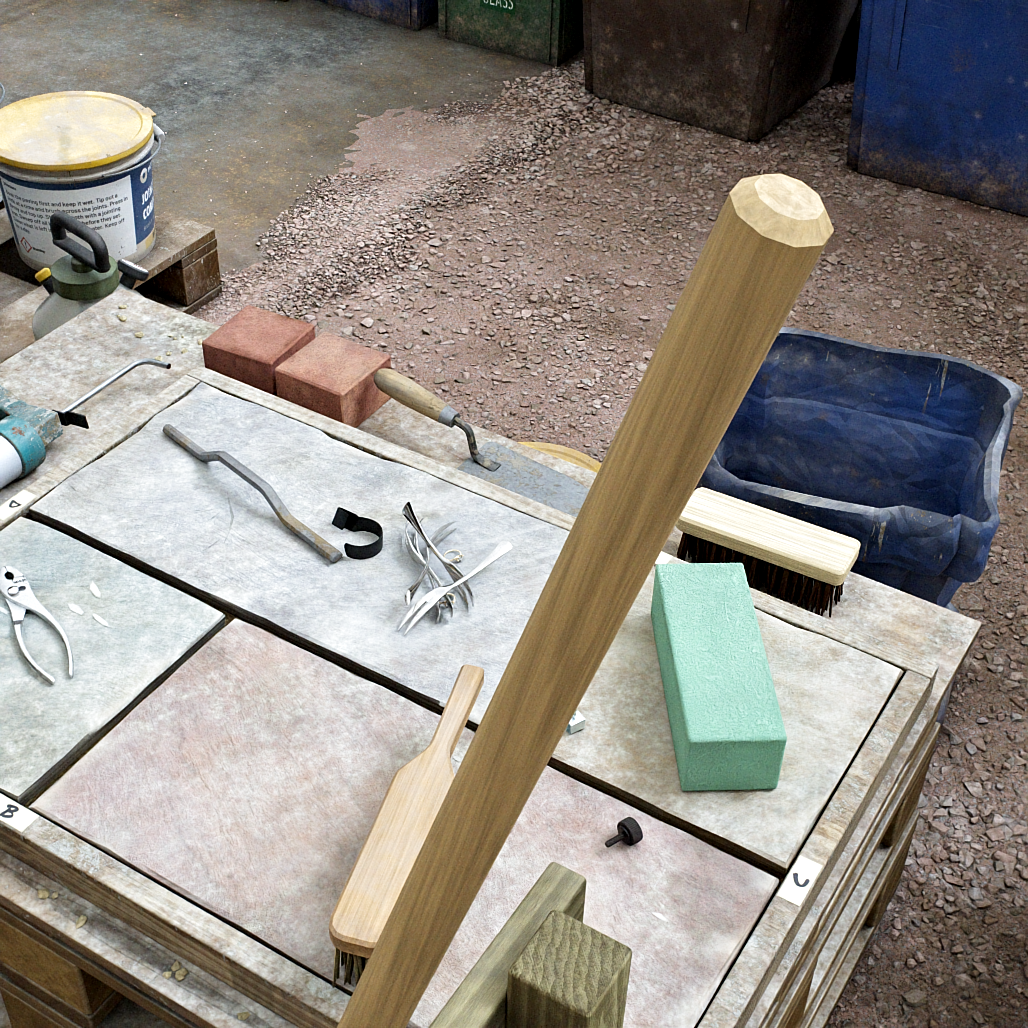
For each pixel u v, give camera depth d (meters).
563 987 0.714
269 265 3.046
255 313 1.958
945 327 2.936
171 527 1.655
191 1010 1.263
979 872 1.948
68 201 2.612
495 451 1.852
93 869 1.312
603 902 1.295
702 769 1.368
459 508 1.692
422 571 1.571
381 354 1.894
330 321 2.901
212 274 2.909
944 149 3.277
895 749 1.466
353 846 1.335
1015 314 2.982
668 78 3.538
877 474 2.167
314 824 1.353
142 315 2.067
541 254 3.111
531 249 3.126
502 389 2.740
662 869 1.323
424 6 3.946
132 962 1.296
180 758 1.407
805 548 1.621
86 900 1.343
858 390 2.110
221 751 1.415
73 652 1.508
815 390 2.140
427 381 2.754
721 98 3.489
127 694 1.471
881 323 2.941
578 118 3.599
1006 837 1.992
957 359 2.042
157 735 1.428
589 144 3.499
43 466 1.810
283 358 1.897
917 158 3.321
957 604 2.336
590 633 0.417
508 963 0.747
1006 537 2.460
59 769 1.411
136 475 1.722
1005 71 3.110
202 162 3.377
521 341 2.864
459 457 1.844
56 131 2.656
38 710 1.446
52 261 2.700
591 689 1.486
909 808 1.774
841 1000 1.801
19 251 2.746
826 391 2.134
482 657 1.516
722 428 0.365
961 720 2.150
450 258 3.091
